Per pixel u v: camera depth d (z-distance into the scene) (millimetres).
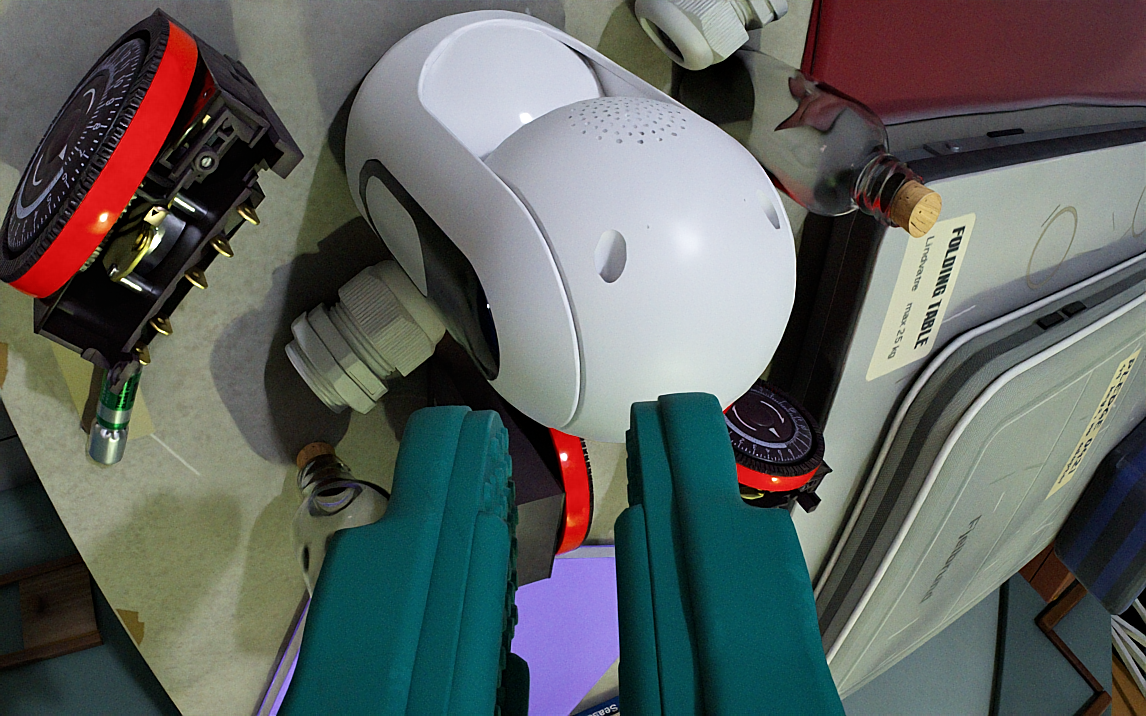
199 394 258
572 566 405
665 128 149
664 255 141
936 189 307
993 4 312
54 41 169
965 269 358
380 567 72
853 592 466
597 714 559
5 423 1202
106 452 236
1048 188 358
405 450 90
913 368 389
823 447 348
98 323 172
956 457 379
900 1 286
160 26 149
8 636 1030
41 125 181
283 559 323
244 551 310
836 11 275
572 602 428
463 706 59
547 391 157
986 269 370
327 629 66
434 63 192
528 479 264
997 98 355
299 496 306
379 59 218
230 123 149
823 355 360
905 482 406
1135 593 607
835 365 354
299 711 58
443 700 59
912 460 396
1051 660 1011
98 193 136
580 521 272
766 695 55
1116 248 464
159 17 154
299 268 248
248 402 269
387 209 191
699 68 236
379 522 78
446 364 297
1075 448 527
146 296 171
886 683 1037
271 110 171
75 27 170
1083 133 402
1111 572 622
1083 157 361
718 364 151
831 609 487
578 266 143
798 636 60
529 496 258
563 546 279
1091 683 959
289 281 249
